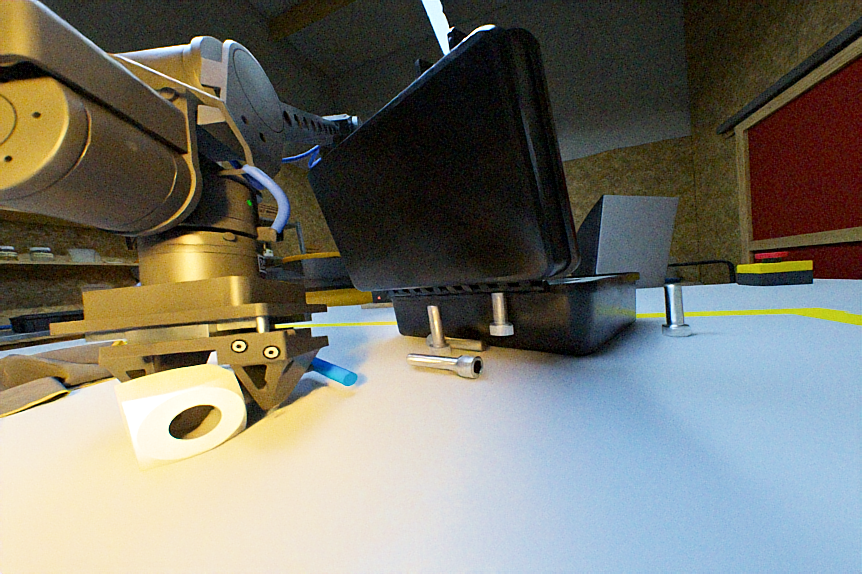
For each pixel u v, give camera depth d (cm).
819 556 6.1
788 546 6.4
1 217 138.5
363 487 9.4
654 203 129.8
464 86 15.2
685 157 286.8
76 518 9.2
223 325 13.4
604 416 12.5
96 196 10.0
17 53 7.7
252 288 13.6
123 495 10.1
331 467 10.6
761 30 192.1
